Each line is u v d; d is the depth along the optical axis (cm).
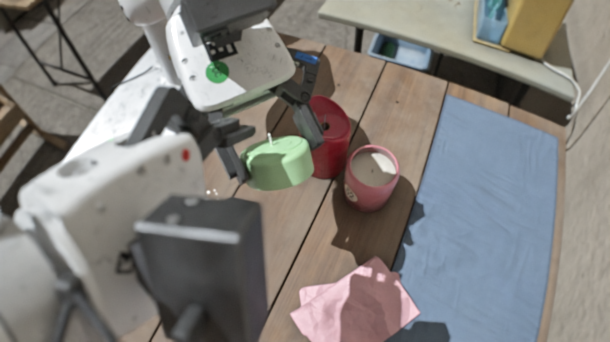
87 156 16.2
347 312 46.9
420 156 60.9
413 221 54.8
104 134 81.9
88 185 14.2
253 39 30.5
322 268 51.8
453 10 83.1
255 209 14.6
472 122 64.3
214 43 29.5
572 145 70.7
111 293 15.0
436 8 83.4
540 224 53.1
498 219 54.1
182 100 20.4
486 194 56.5
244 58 30.1
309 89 32.7
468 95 67.9
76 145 80.7
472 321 46.3
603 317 40.4
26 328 10.1
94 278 13.0
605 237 47.6
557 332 51.1
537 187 56.6
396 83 69.9
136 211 16.2
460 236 53.1
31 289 10.7
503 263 50.3
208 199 15.4
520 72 71.3
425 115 65.5
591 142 61.8
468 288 48.9
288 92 31.8
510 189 56.7
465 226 53.9
